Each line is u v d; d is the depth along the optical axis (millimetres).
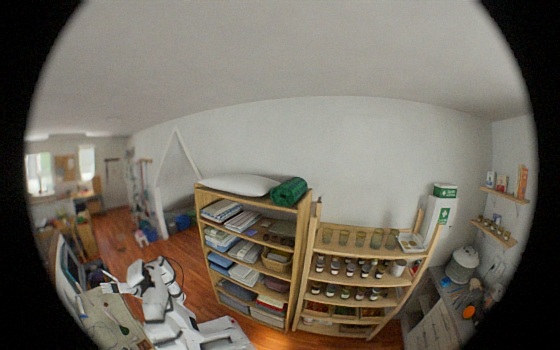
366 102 936
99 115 868
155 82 665
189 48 446
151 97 882
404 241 757
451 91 445
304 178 1158
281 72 737
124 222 2370
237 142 1369
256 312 1050
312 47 495
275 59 607
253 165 1321
